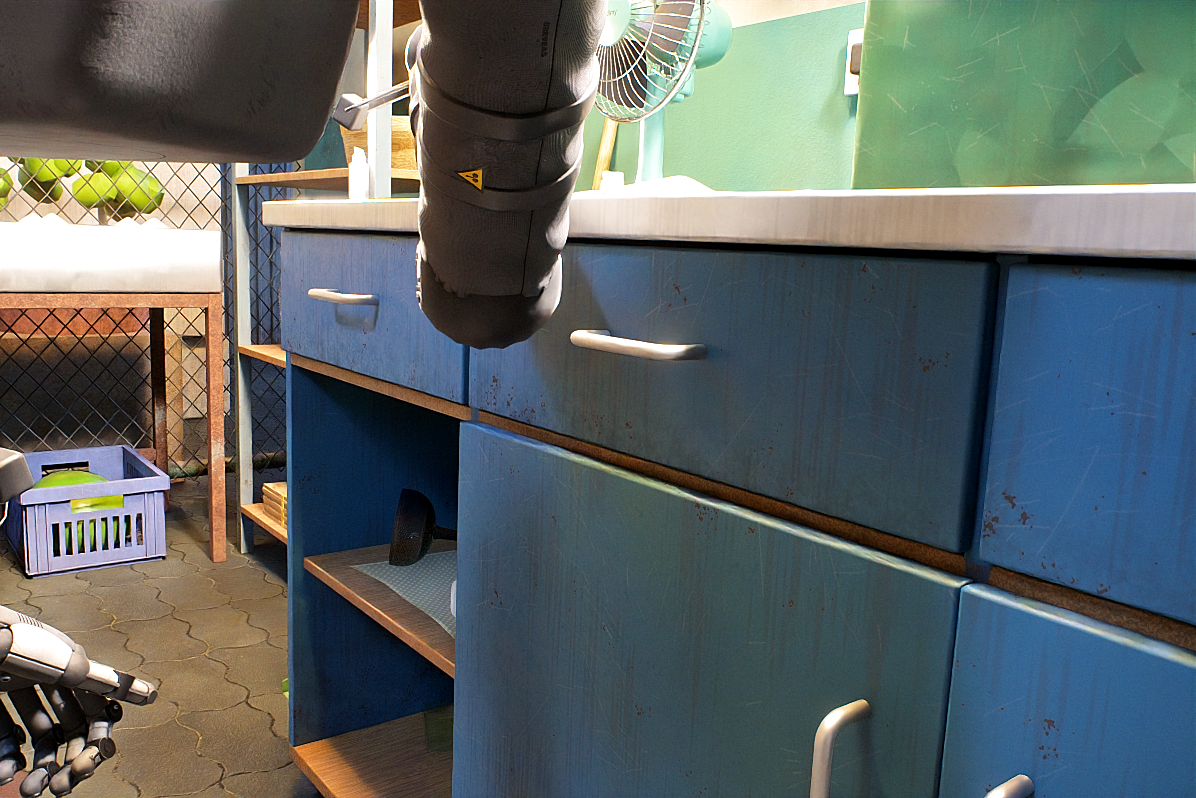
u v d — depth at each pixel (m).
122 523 2.231
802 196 0.550
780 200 0.562
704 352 0.636
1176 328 0.414
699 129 1.584
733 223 0.592
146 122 0.346
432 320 0.621
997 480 0.483
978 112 0.584
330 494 1.310
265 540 2.478
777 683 0.596
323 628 1.333
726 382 0.625
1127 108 0.518
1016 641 0.471
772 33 1.451
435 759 1.320
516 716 0.836
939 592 0.503
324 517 1.309
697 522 0.643
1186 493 0.415
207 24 0.343
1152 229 0.406
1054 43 0.543
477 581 0.874
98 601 2.030
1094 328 0.441
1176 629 0.432
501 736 0.858
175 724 1.543
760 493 0.609
